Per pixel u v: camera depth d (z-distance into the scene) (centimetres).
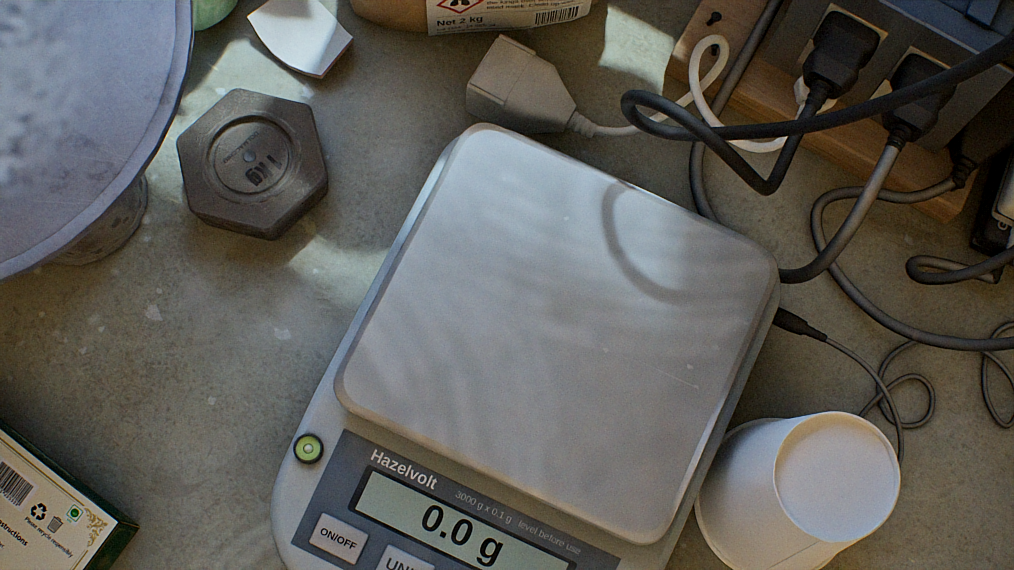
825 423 54.0
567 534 57.4
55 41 47.8
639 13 70.8
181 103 68.1
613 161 68.3
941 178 66.2
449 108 68.7
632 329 57.8
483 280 58.1
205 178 63.7
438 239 58.5
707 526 62.7
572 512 55.5
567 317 57.8
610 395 57.0
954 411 65.5
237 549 61.9
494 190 59.3
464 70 69.4
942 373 66.0
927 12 57.7
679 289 58.4
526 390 56.8
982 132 63.7
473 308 57.7
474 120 68.6
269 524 62.3
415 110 68.6
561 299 58.0
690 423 56.8
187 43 48.1
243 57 69.0
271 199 63.6
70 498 58.4
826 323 66.5
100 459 62.7
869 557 63.2
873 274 67.3
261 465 63.1
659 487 55.9
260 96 65.1
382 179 67.4
